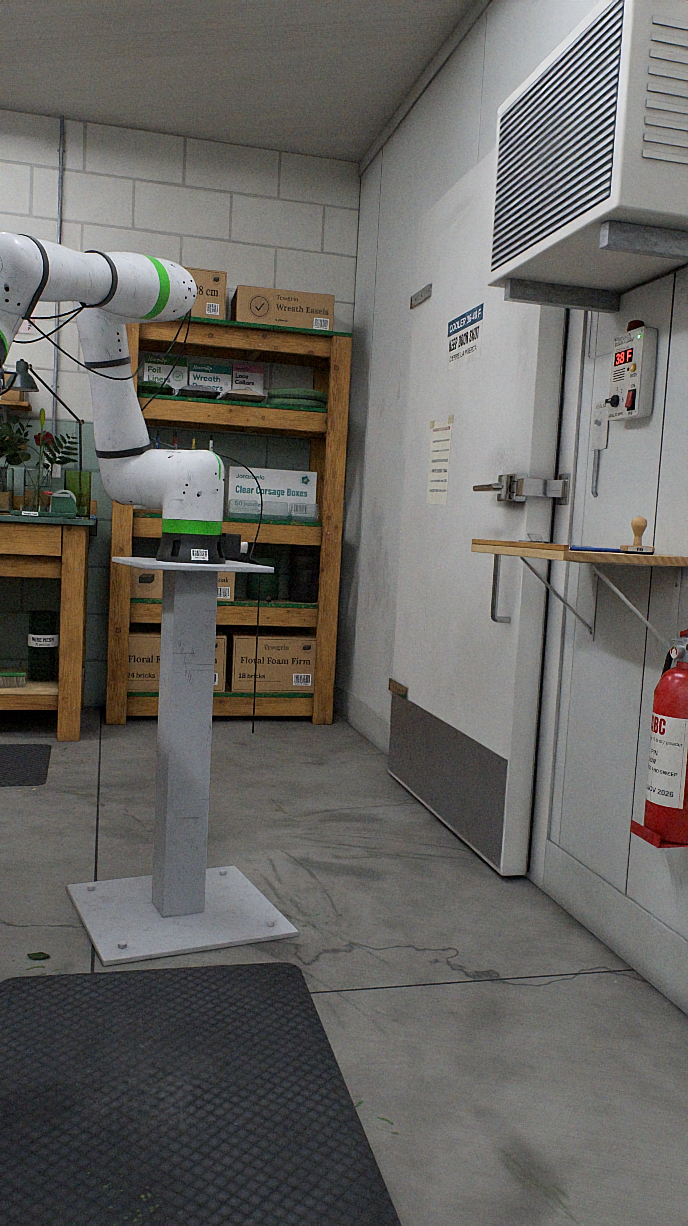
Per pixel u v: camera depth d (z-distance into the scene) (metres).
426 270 3.310
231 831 2.847
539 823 2.528
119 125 4.353
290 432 4.600
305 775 3.529
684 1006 1.884
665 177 1.682
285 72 3.759
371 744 4.093
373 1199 1.303
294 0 3.239
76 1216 1.242
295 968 1.979
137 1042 1.660
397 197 4.032
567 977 2.013
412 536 3.373
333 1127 1.454
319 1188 1.318
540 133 1.977
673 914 1.950
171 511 2.107
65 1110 1.461
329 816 3.045
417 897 2.409
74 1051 1.622
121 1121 1.441
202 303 4.183
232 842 2.749
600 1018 1.847
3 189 4.265
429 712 3.140
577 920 2.317
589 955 2.125
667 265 1.999
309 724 4.438
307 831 2.884
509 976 2.003
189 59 3.694
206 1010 1.781
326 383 4.661
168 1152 1.376
